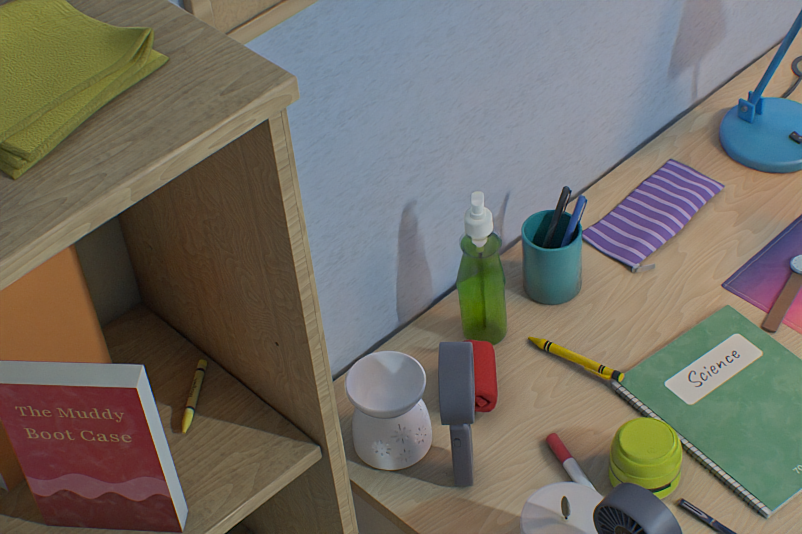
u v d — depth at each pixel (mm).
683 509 1712
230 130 1078
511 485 1756
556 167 2057
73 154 1056
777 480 1717
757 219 2045
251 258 1281
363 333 1918
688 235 2033
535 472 1767
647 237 2014
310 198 1710
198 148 1063
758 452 1748
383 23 1652
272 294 1290
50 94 1087
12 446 1359
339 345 1892
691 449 1762
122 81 1098
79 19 1159
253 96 1087
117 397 1205
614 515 1481
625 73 2068
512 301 1969
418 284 1953
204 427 1421
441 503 1745
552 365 1885
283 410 1423
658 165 2140
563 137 2033
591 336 1915
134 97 1098
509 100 1899
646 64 2097
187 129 1066
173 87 1103
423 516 1734
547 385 1862
